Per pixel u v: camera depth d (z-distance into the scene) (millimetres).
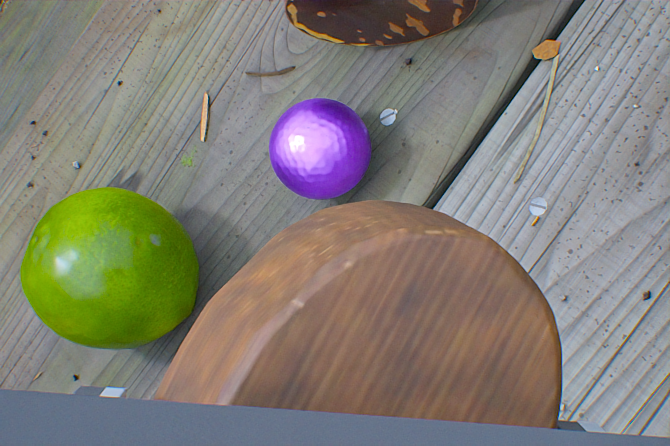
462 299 207
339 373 203
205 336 223
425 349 206
